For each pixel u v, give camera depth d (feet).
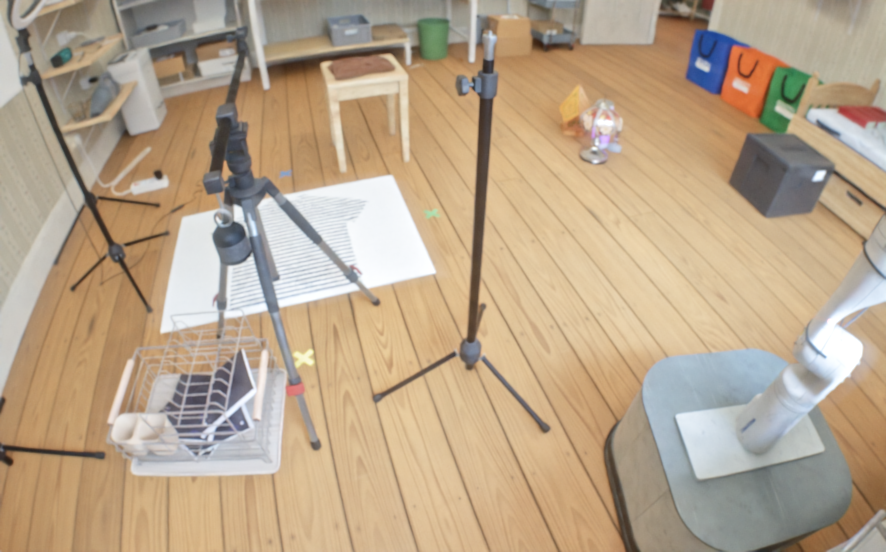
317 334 4.628
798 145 6.264
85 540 2.807
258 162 7.325
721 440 2.667
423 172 7.030
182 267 5.331
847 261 5.623
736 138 8.564
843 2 7.142
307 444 3.707
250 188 2.982
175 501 3.201
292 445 3.690
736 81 9.689
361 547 3.074
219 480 3.392
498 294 5.096
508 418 3.947
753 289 5.172
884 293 1.607
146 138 8.302
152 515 3.080
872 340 4.474
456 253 5.605
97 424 3.641
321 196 6.487
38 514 2.874
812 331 2.010
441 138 7.907
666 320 4.805
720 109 9.782
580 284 5.225
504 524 3.232
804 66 8.686
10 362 4.025
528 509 3.321
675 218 6.264
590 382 4.224
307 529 3.152
